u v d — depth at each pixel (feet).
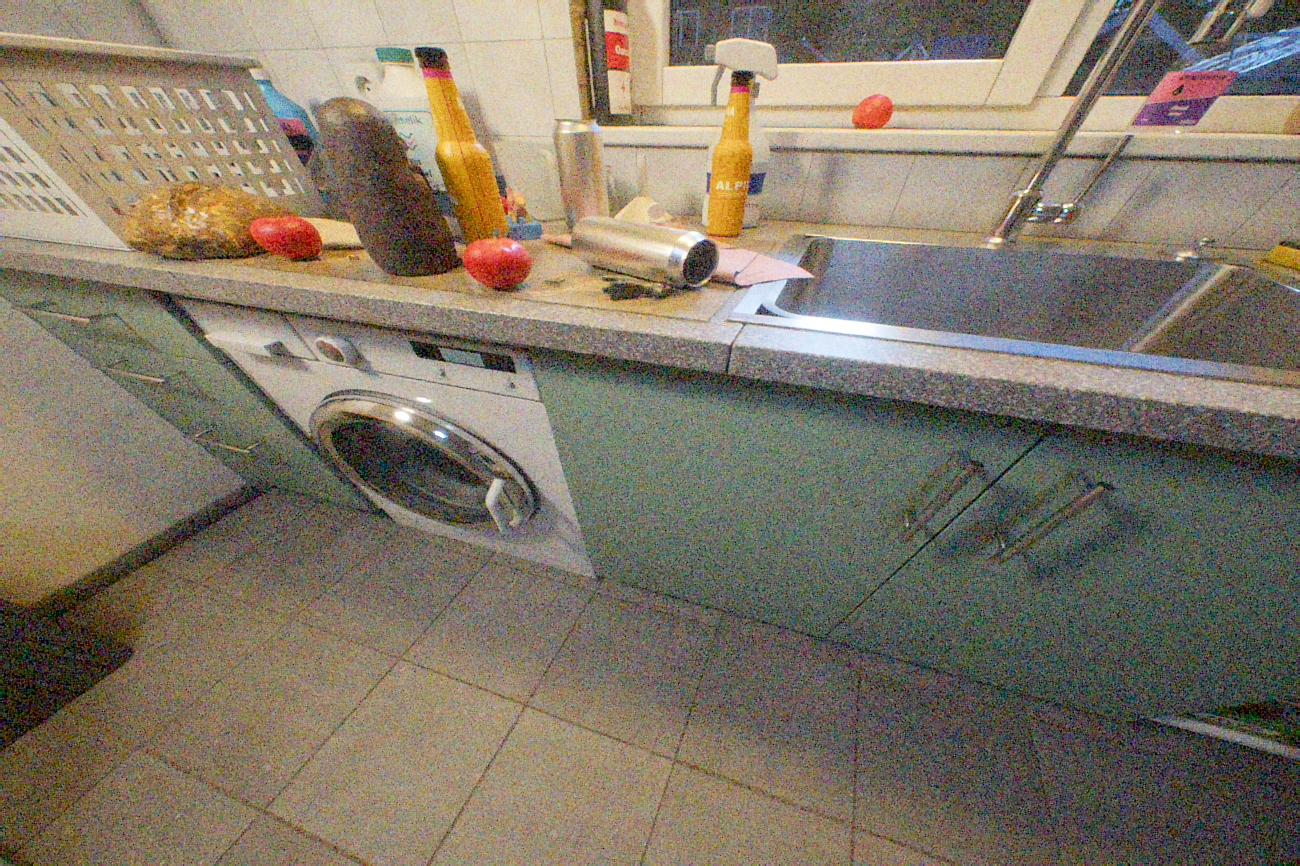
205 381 2.687
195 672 2.955
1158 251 2.001
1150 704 2.241
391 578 3.566
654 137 2.436
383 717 2.741
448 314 1.411
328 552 3.775
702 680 2.935
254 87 2.100
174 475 3.671
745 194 2.080
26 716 2.608
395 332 1.827
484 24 2.305
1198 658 1.818
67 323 2.641
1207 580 1.469
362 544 3.848
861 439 1.449
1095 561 1.560
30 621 2.532
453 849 2.249
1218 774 2.529
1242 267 1.788
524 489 2.492
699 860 2.222
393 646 3.109
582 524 2.638
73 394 3.014
